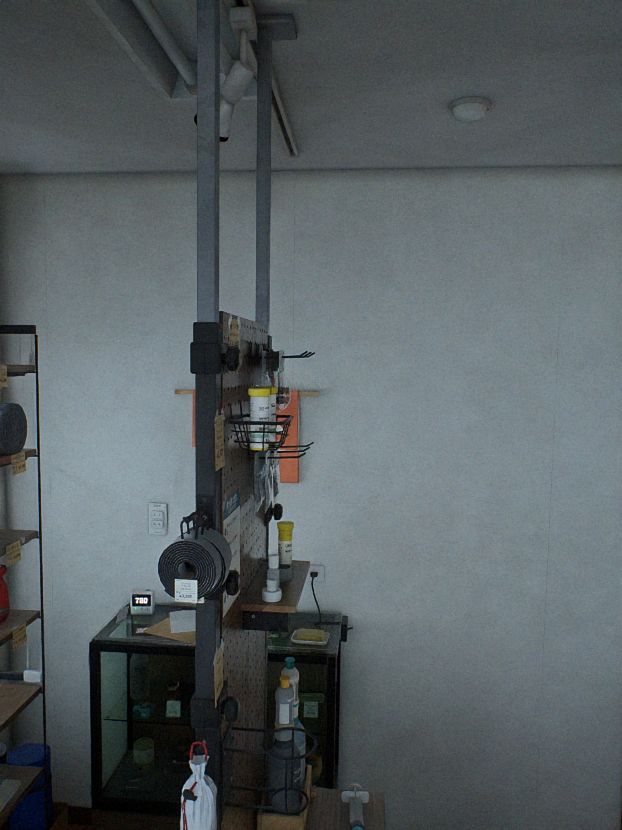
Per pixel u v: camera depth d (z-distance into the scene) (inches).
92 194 94.40
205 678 37.44
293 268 92.50
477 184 89.09
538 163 86.46
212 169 34.99
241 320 42.32
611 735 93.80
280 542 50.85
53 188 94.88
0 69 60.45
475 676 95.00
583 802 95.05
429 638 95.18
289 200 91.74
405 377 92.28
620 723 93.53
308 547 95.78
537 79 60.91
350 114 70.23
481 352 90.96
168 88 64.77
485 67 58.59
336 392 93.42
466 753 96.13
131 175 93.61
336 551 95.42
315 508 95.17
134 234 94.30
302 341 93.26
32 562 100.23
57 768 102.82
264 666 55.14
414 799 97.52
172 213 93.50
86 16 50.82
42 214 95.37
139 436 96.84
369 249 91.24
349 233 91.32
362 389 93.02
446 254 90.28
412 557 94.40
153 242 94.13
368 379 92.81
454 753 96.31
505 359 90.72
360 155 84.19
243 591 45.14
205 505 36.39
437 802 97.21
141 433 96.77
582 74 59.72
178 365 95.33
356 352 92.65
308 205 91.54
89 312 95.95
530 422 91.13
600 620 92.54
